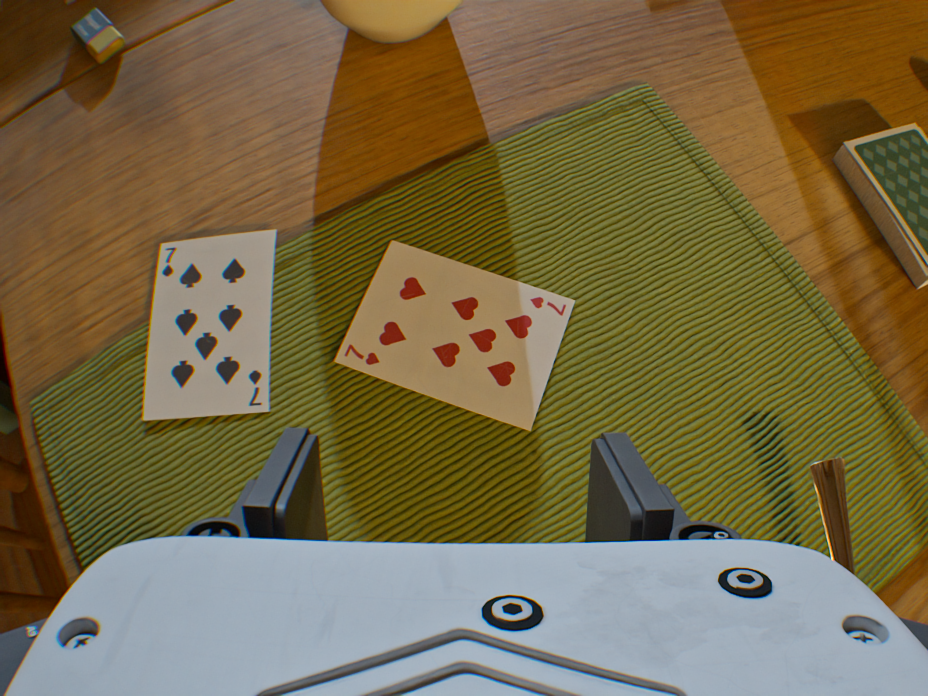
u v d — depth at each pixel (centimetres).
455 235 32.4
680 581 7.7
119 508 23.9
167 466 25.3
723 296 34.3
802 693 6.0
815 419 32.9
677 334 33.0
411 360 29.6
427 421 28.9
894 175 38.3
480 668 5.9
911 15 48.4
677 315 33.3
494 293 31.6
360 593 6.7
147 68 32.3
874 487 32.3
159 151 30.7
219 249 29.3
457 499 28.0
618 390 31.3
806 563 8.4
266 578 6.6
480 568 7.5
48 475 23.5
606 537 14.1
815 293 35.6
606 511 14.1
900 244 37.5
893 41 46.2
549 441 29.8
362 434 28.0
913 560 31.6
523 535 28.1
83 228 28.1
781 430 32.3
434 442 28.6
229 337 28.0
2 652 6.2
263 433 27.0
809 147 39.8
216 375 27.2
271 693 5.0
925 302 37.5
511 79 37.0
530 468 29.2
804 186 38.5
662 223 35.1
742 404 32.4
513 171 34.4
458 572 7.4
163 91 32.0
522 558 7.9
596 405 30.8
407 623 6.3
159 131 31.1
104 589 5.7
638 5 41.5
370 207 31.9
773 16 44.0
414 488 27.7
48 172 28.5
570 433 30.1
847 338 35.0
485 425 29.4
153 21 33.6
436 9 33.3
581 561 8.0
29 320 25.6
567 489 29.2
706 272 34.6
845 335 35.0
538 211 33.8
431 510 27.6
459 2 34.7
